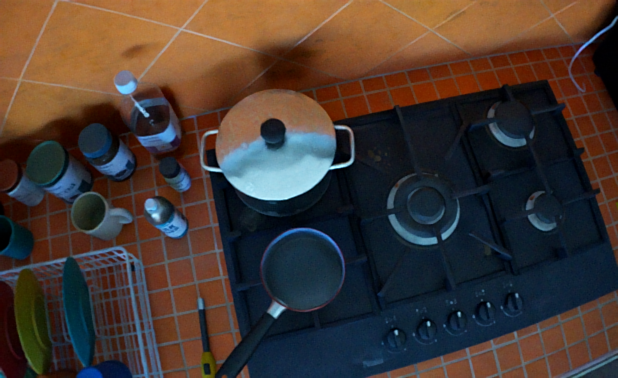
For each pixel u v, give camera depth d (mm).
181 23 724
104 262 918
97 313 864
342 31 852
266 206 819
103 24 671
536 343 842
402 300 865
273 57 883
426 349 842
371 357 841
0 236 897
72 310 697
